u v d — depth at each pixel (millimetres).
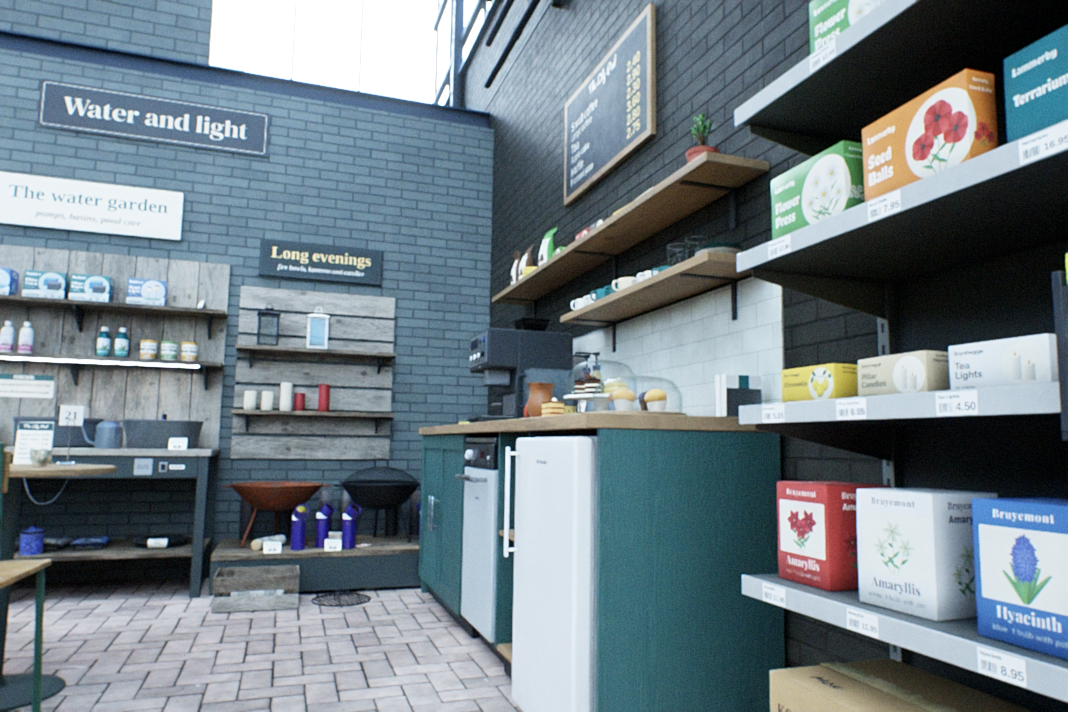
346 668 2680
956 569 1111
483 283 5212
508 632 2665
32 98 4374
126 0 4744
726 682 1917
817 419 1273
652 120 2906
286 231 4791
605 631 1818
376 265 4935
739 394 2067
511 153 4884
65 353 4279
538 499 2119
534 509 2148
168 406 4433
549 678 1961
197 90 4693
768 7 2243
